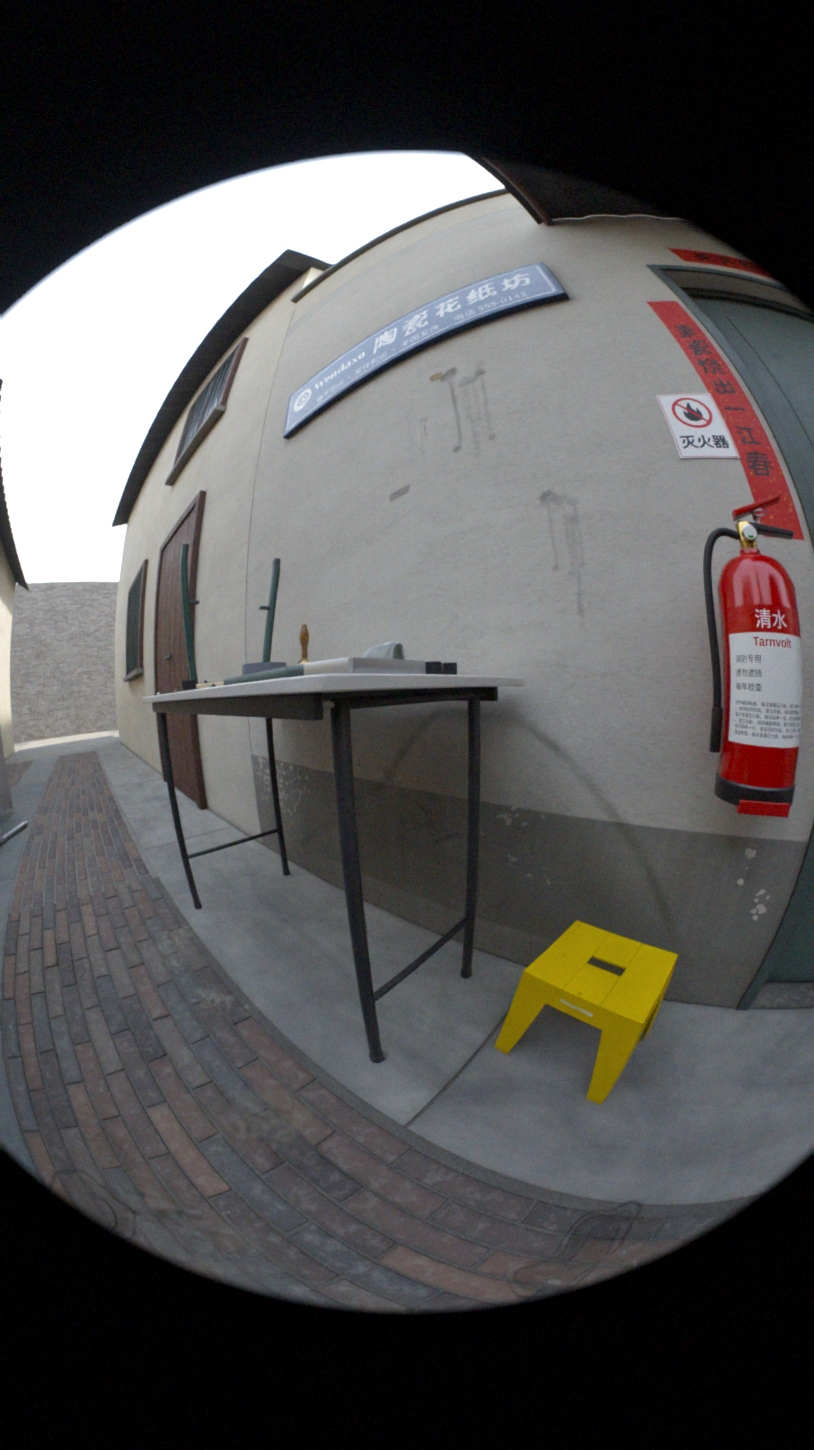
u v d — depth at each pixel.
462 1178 0.241
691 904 0.541
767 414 0.248
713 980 0.484
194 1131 0.266
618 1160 0.198
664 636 0.551
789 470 0.276
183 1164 0.178
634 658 0.596
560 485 0.619
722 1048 0.339
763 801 0.342
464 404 0.708
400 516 0.896
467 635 0.821
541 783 0.749
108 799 2.161
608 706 0.641
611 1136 0.258
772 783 0.334
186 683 0.700
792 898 0.377
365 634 1.027
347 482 1.009
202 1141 0.251
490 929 0.867
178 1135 0.241
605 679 0.638
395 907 1.086
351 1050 0.553
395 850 1.051
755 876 0.450
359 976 0.490
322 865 1.313
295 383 1.171
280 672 0.557
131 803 2.117
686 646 0.526
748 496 0.370
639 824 0.617
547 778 0.739
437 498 0.815
